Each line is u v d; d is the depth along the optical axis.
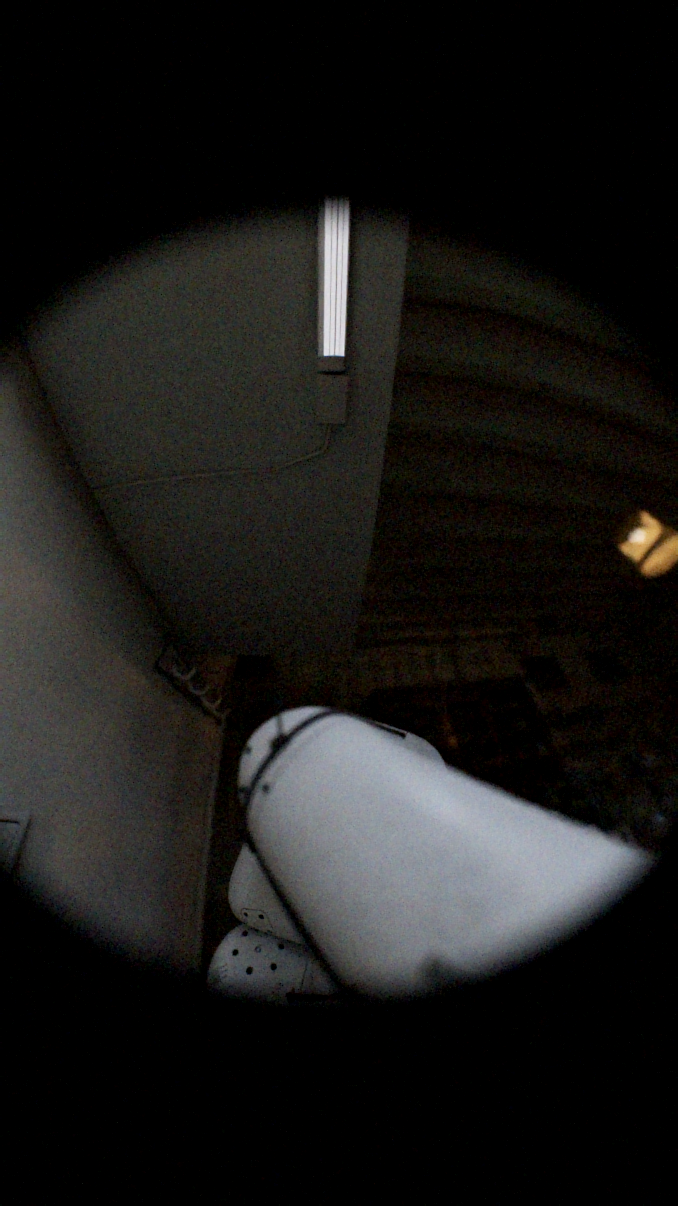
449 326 0.861
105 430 0.213
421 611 2.490
